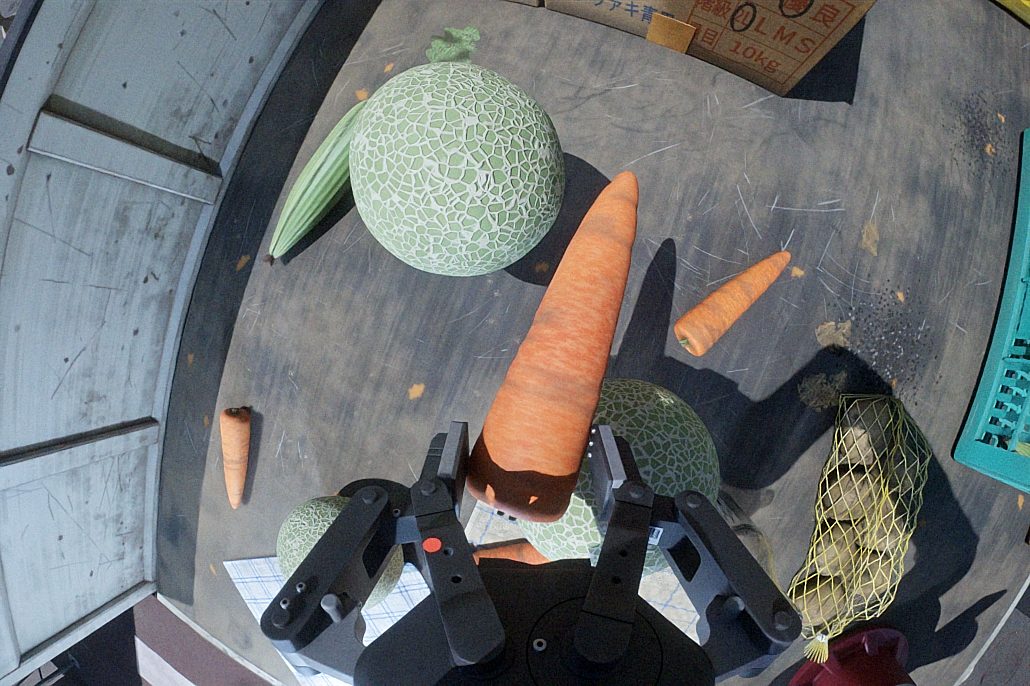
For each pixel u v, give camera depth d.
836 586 0.328
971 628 0.324
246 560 0.452
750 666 0.071
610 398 0.232
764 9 0.258
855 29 0.340
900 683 0.269
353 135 0.206
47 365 0.278
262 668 0.464
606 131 0.386
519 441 0.147
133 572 0.450
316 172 0.370
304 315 0.429
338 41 0.420
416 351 0.414
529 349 0.162
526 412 0.150
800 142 0.359
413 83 0.190
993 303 0.326
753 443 0.374
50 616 0.294
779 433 0.370
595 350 0.157
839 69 0.347
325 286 0.425
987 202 0.323
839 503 0.324
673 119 0.377
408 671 0.066
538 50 0.392
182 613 0.521
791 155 0.361
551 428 0.147
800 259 0.364
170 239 0.401
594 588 0.083
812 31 0.252
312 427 0.432
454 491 0.131
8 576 0.241
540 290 0.397
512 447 0.147
